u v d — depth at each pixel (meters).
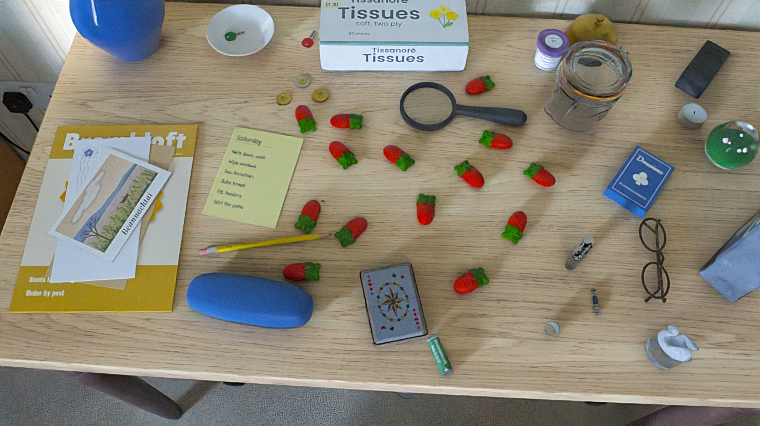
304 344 0.744
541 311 0.766
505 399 1.443
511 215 0.819
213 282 0.739
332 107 0.908
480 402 1.439
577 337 0.751
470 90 0.913
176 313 0.760
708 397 0.718
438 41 0.889
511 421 1.420
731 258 0.720
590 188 0.849
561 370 0.732
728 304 0.772
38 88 1.258
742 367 0.735
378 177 0.853
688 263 0.798
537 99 0.919
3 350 0.735
